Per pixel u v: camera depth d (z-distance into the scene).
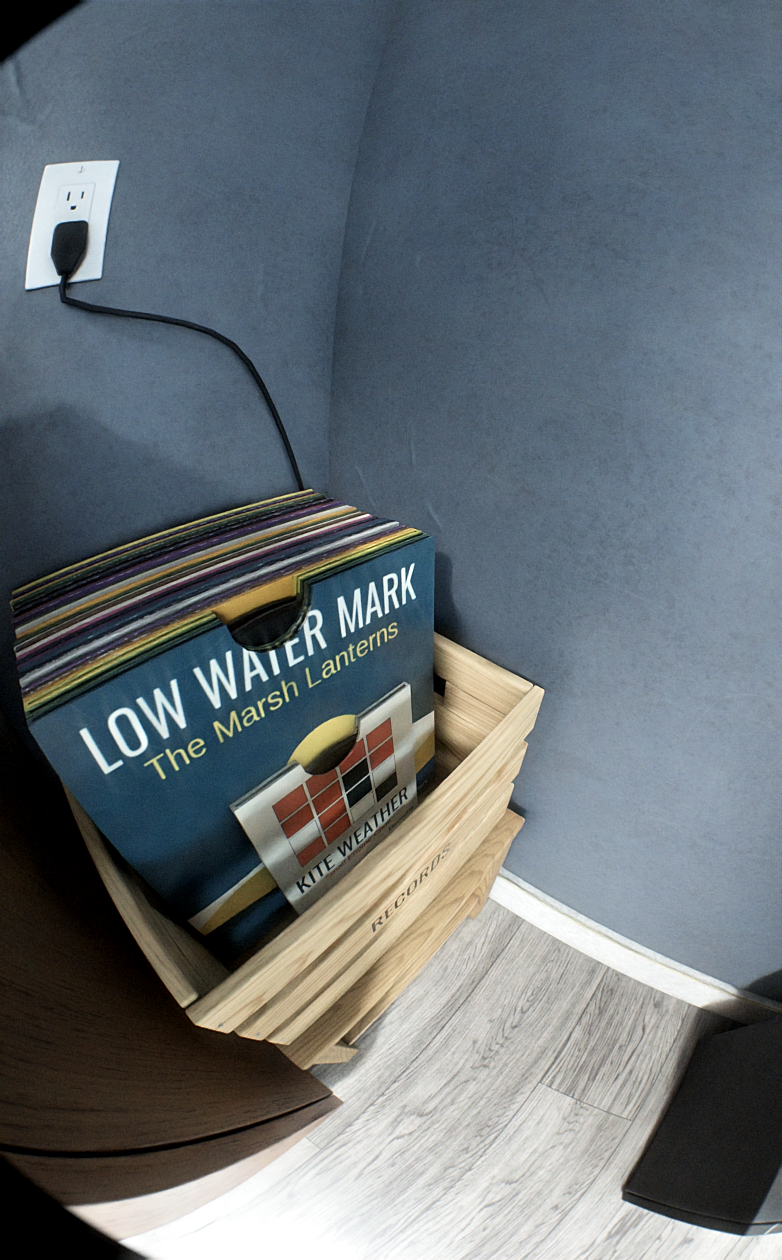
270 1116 0.132
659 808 0.411
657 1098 0.350
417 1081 0.385
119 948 0.184
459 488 0.406
